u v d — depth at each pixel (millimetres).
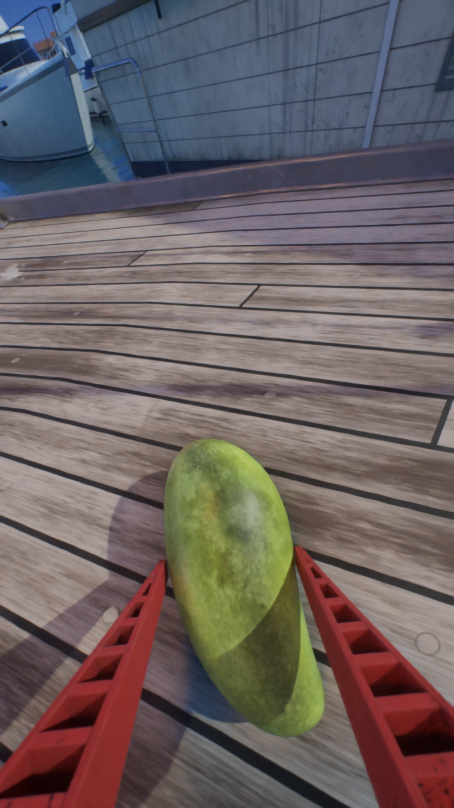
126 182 514
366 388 222
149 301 347
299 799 116
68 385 285
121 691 81
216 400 241
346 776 117
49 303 387
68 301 381
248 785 121
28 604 176
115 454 228
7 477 234
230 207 463
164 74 1837
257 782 121
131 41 1808
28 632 167
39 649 161
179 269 378
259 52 1469
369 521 169
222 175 467
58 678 152
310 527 173
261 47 1450
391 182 410
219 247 393
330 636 94
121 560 181
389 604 146
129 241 457
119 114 2278
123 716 81
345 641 87
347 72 1332
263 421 221
